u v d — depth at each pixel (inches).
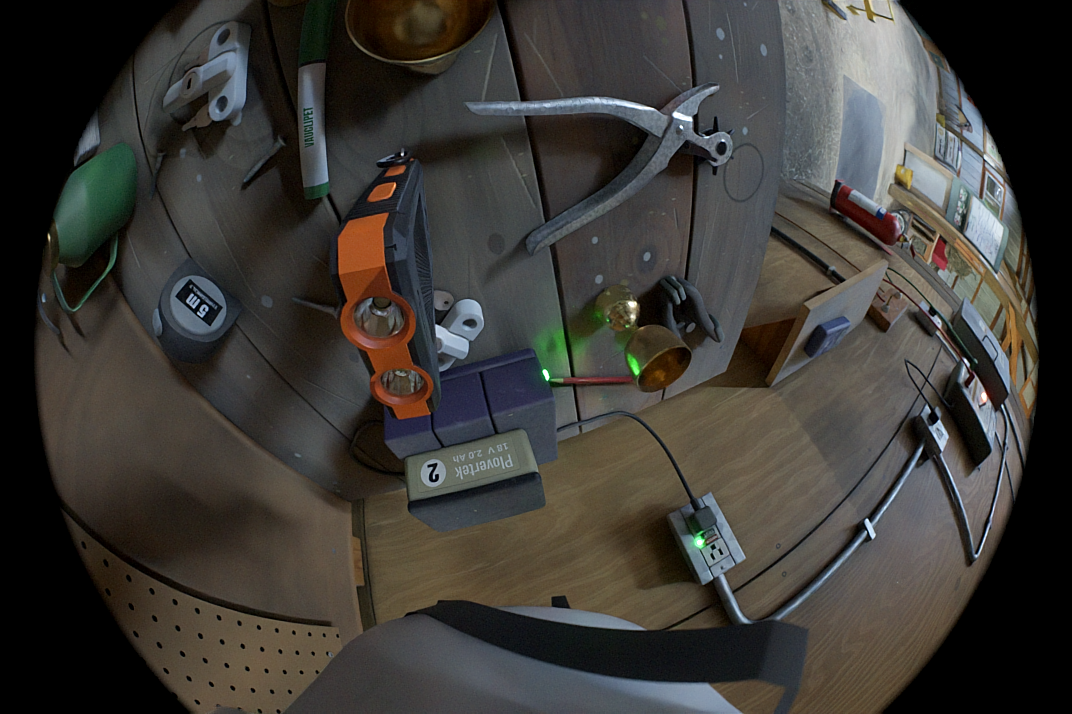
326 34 3.12
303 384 9.88
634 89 6.39
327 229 6.82
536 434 11.20
